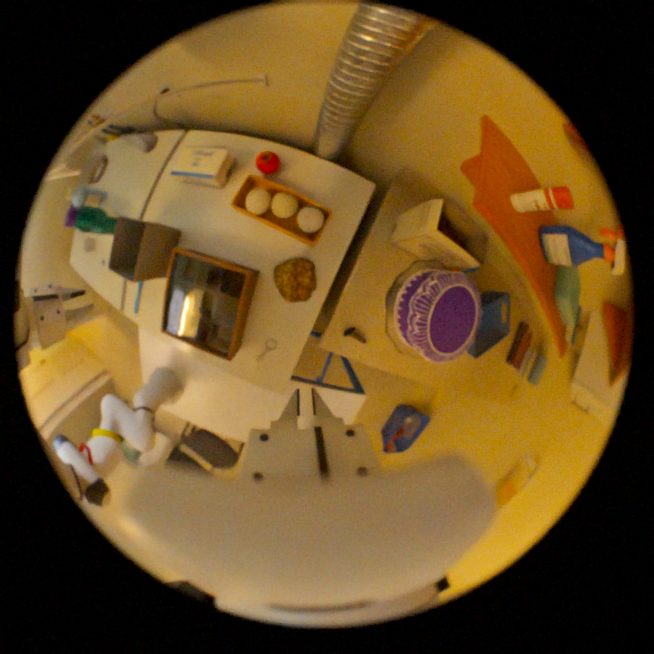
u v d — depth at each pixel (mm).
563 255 132
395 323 454
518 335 725
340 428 112
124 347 1371
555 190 70
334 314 599
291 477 75
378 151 431
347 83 153
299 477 75
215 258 424
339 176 451
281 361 550
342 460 86
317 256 496
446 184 416
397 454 1945
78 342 1127
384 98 221
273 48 102
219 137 372
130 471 889
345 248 499
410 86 158
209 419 727
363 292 593
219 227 447
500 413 1030
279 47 101
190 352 513
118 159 280
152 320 474
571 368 486
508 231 168
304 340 543
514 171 147
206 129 467
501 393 850
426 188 470
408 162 418
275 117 387
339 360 1644
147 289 450
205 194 417
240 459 1837
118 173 306
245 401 721
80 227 195
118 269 310
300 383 725
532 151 105
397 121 279
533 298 591
